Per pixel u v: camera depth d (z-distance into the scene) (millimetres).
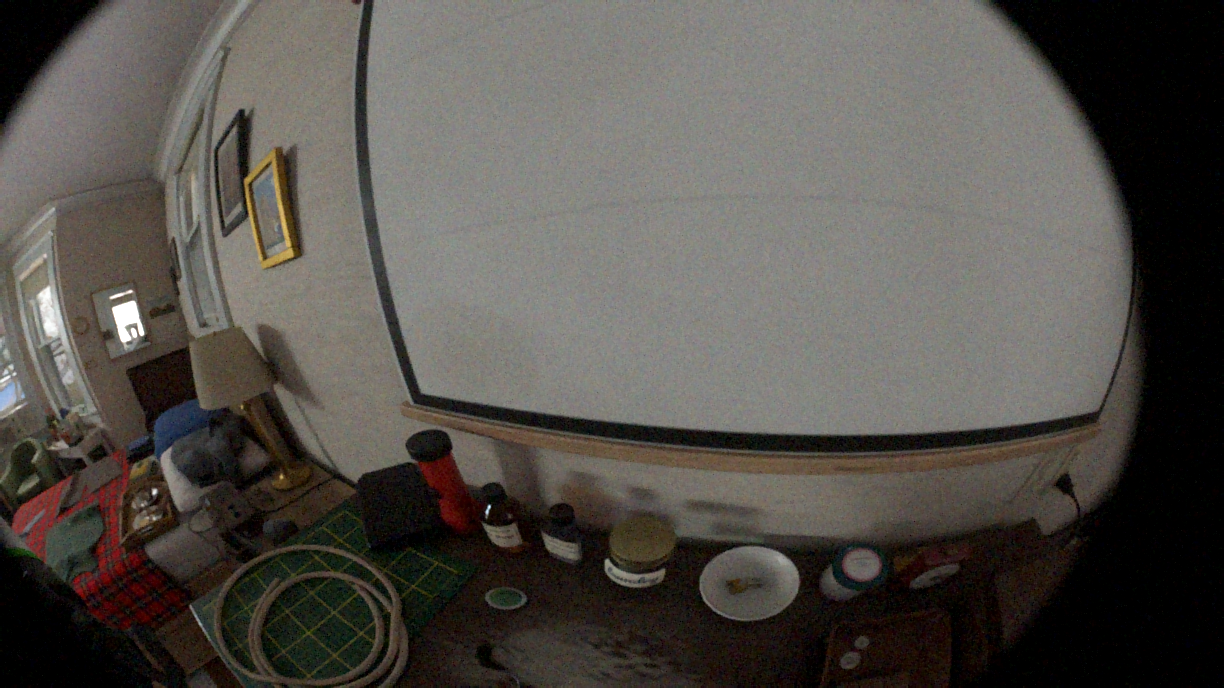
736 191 184
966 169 84
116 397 1150
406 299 348
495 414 355
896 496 197
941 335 140
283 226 418
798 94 131
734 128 164
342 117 312
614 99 187
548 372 303
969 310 121
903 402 170
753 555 261
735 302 213
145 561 273
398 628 202
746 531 296
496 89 216
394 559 319
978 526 124
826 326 188
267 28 309
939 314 138
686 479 304
